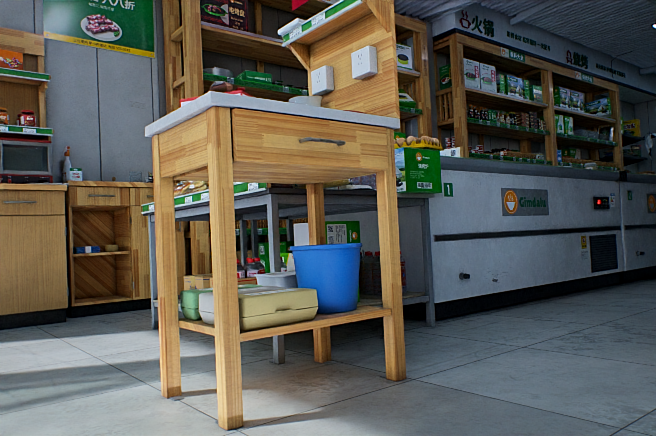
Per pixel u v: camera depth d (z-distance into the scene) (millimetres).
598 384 1477
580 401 1340
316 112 1447
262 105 1340
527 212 3160
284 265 2390
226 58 4667
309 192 1925
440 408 1338
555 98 7392
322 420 1291
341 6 1664
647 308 2762
